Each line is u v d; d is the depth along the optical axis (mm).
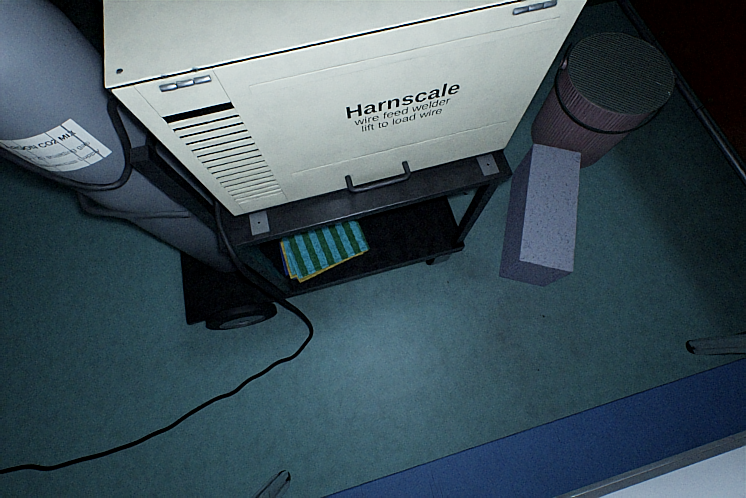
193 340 1161
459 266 1236
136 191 607
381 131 521
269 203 624
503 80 490
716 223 1281
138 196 618
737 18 1074
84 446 1062
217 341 1159
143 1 381
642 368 1120
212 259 945
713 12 1131
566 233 1061
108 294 1215
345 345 1152
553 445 848
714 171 1351
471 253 1252
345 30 365
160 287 1221
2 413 1094
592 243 1260
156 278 1232
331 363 1134
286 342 1156
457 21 380
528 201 1098
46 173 459
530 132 1418
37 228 1299
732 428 857
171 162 639
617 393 1097
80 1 1687
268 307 1055
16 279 1235
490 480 826
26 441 1068
